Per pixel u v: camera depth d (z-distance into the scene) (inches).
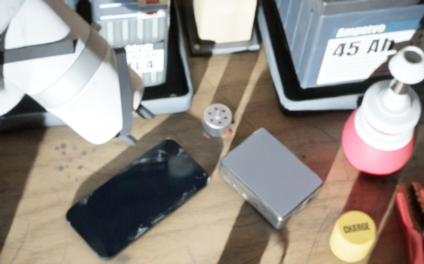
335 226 38.27
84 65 30.86
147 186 39.65
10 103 30.58
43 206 39.28
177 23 43.07
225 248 38.86
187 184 39.79
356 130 39.18
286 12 42.57
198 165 40.28
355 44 39.70
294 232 39.43
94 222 38.69
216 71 43.30
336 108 42.17
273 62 42.35
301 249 39.06
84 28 31.20
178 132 41.52
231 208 39.80
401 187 39.99
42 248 38.33
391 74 42.30
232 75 43.25
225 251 38.79
